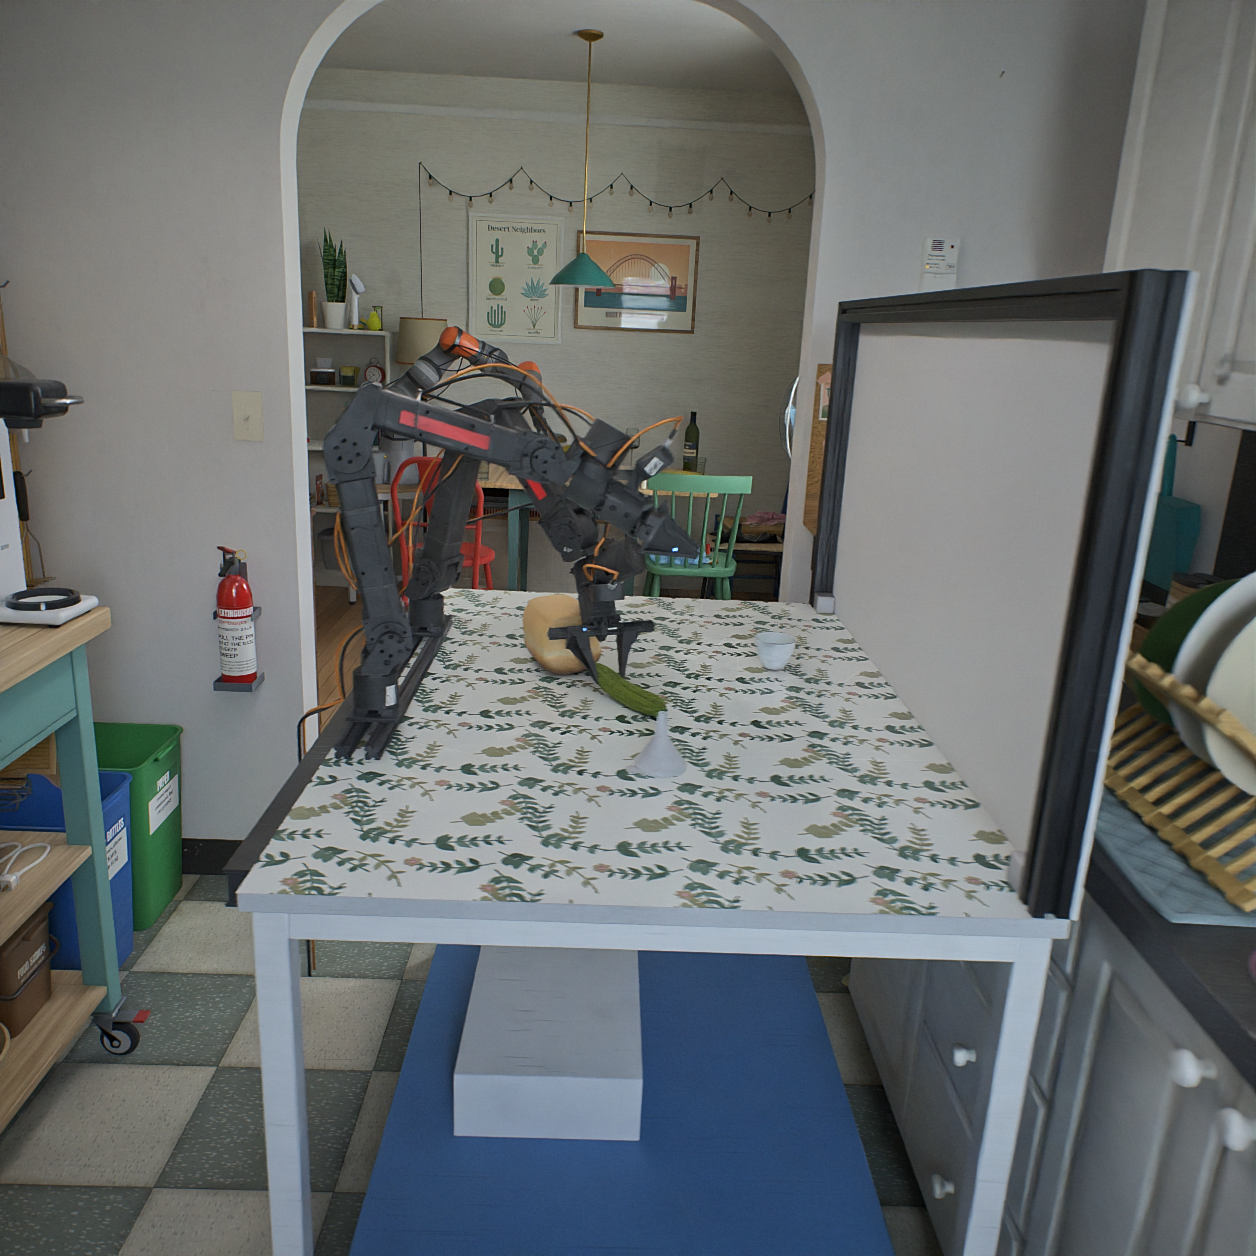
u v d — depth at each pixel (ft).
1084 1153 3.821
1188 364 5.115
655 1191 5.054
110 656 8.582
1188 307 2.952
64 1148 6.112
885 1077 6.364
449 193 17.896
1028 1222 4.321
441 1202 4.931
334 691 13.693
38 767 6.523
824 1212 4.980
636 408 19.033
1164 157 5.418
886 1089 6.333
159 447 8.117
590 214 18.100
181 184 7.595
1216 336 4.887
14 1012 6.099
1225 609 3.447
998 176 7.672
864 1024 6.888
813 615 7.155
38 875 6.025
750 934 3.531
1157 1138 3.351
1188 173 5.184
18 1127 6.250
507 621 6.656
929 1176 5.495
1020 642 4.009
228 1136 6.259
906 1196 6.063
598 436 4.641
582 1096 5.278
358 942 8.253
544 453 4.557
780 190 18.043
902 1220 5.896
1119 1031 3.606
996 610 4.266
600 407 19.018
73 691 6.092
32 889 5.880
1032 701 3.876
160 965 7.846
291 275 7.930
